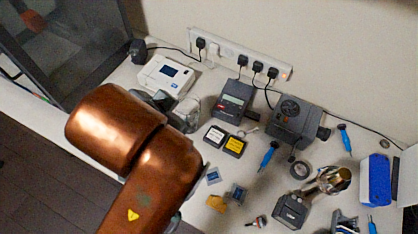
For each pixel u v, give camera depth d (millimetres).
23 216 1350
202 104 898
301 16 682
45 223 1338
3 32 547
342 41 681
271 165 784
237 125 842
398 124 811
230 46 864
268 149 814
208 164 237
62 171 1497
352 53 694
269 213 704
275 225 688
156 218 225
